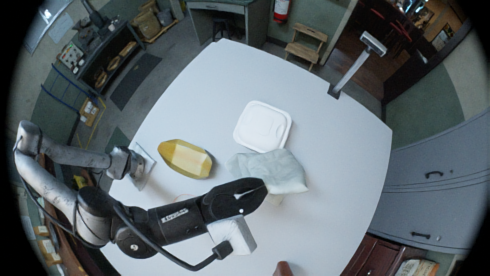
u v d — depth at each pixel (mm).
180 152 479
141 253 107
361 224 395
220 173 462
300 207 429
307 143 495
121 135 1211
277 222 415
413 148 452
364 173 459
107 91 1421
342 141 498
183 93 553
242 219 109
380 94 1431
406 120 847
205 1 892
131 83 1428
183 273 334
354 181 451
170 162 465
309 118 524
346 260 347
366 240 426
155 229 134
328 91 551
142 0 1259
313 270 346
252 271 354
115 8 917
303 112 531
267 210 428
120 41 1457
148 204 416
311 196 440
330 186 449
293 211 426
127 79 1459
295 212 425
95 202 89
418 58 696
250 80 571
